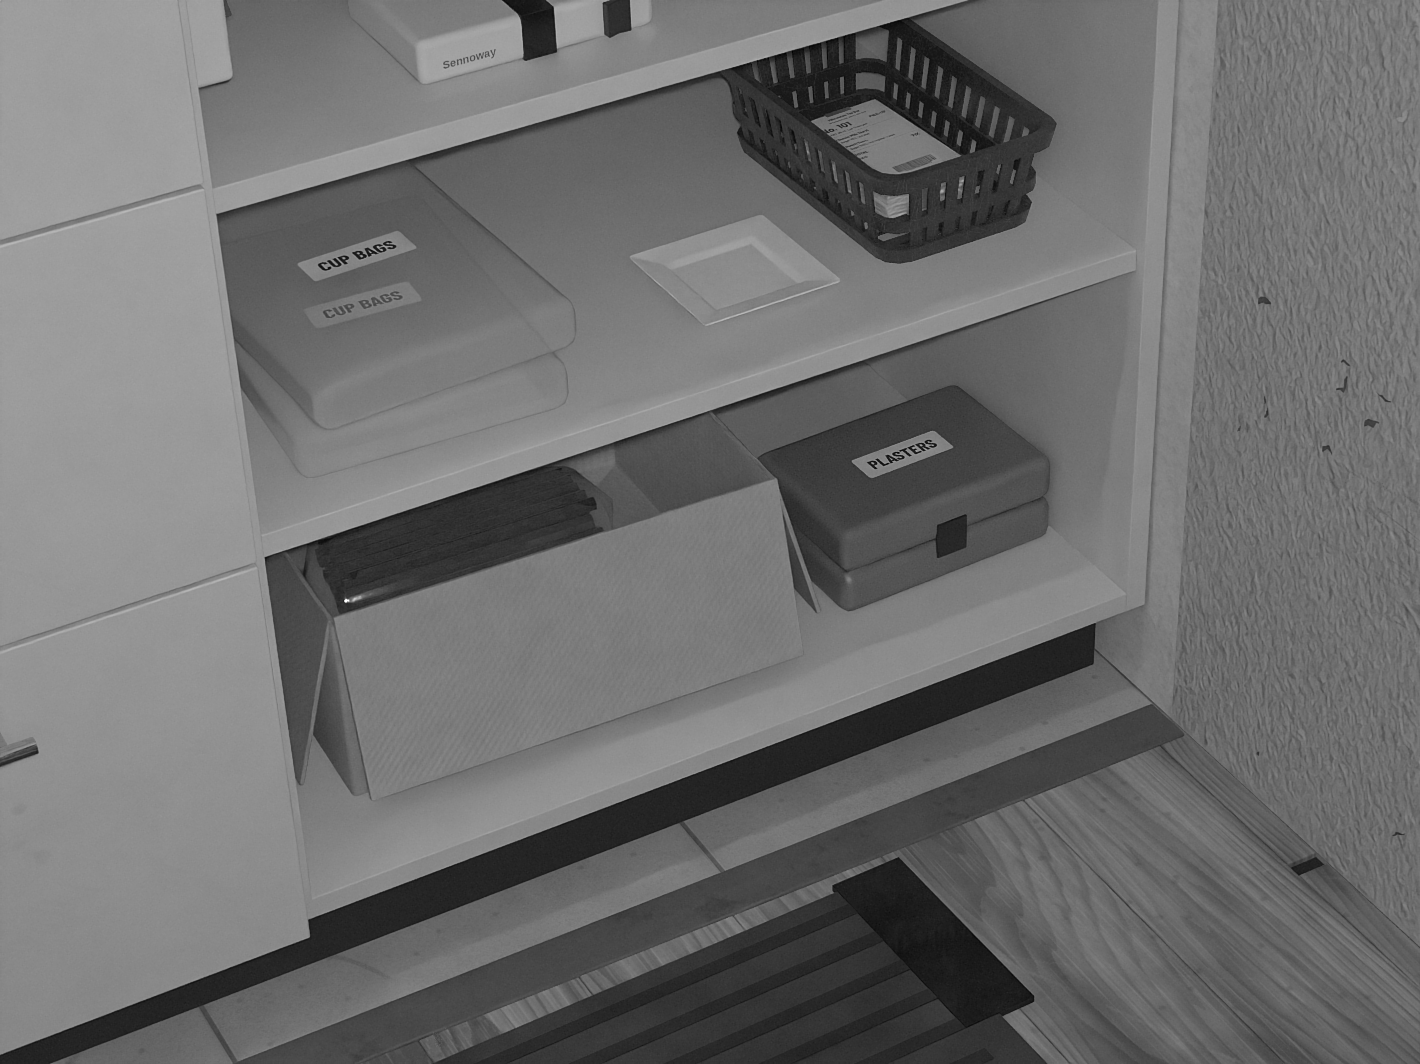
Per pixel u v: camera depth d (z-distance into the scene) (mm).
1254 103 2211
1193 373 2390
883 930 2379
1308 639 2361
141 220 1907
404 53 2060
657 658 2393
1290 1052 2271
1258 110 2209
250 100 2048
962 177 2428
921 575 2544
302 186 1985
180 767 2131
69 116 1849
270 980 2366
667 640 2392
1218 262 2313
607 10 2082
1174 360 2408
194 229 1928
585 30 2091
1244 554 2404
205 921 2211
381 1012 2332
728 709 2436
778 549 2412
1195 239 2331
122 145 1875
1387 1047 2272
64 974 2173
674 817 2488
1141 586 2543
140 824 2139
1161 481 2480
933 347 2705
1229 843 2455
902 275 2348
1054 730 2573
